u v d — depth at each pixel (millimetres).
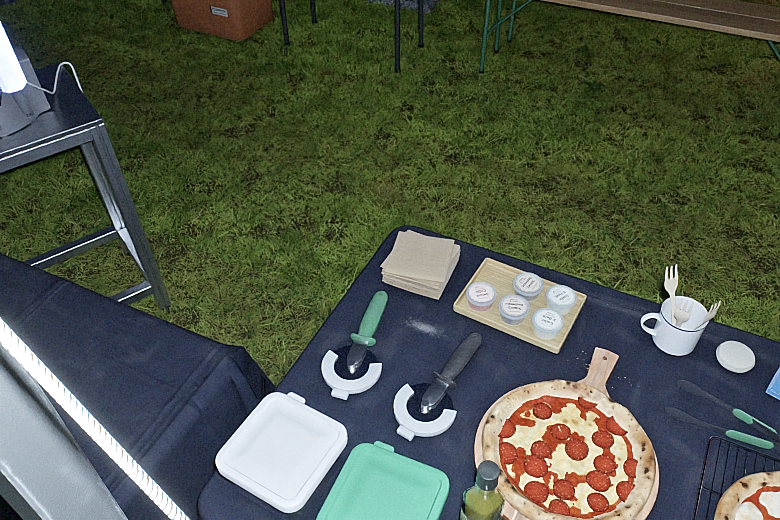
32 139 1780
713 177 2840
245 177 2907
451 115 3175
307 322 2337
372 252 2573
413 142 3063
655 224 2654
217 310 2366
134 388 1267
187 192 2843
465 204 2734
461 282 1442
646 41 3661
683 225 2641
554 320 1316
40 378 217
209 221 2712
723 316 2300
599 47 3626
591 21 3823
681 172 2868
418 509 1001
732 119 3115
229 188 2829
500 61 3520
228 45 3684
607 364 1266
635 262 2511
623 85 3364
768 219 2658
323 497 1111
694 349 1308
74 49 3705
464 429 1195
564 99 3289
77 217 2714
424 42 3680
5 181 2907
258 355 2228
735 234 2607
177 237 2650
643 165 2917
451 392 1249
